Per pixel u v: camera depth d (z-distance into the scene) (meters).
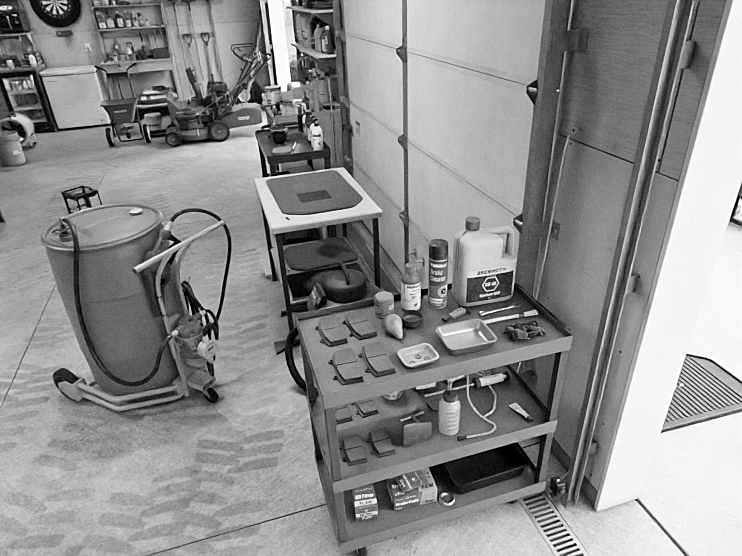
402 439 1.720
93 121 8.140
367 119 3.820
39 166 6.445
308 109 3.696
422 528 1.838
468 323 1.671
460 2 2.200
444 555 1.892
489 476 1.898
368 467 1.662
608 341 1.669
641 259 1.550
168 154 6.683
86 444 2.428
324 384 1.486
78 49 8.151
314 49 4.586
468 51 2.210
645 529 1.948
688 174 1.349
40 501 2.164
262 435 2.433
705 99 1.257
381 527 1.816
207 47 8.592
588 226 1.753
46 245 2.208
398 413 1.864
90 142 7.389
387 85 3.267
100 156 6.730
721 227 1.478
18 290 3.734
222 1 8.419
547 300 2.072
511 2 1.852
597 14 1.541
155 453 2.364
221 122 7.010
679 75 1.313
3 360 3.018
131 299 2.319
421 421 1.826
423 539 1.949
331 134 4.474
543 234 1.956
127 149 6.977
